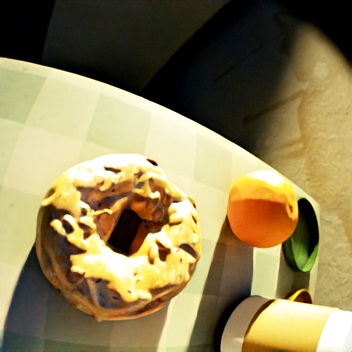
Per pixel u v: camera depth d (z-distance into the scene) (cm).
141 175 12.7
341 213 24.1
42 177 12.8
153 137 16.3
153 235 13.0
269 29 40.4
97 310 10.6
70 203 10.3
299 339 9.8
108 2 56.2
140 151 15.7
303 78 31.9
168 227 13.1
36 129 12.9
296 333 10.3
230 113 53.4
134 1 55.2
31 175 12.6
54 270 10.3
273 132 39.5
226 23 60.4
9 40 91.2
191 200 14.0
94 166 11.4
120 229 14.4
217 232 17.5
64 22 65.7
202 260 16.6
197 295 16.1
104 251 11.4
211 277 16.8
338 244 23.7
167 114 17.1
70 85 14.2
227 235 17.9
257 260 19.3
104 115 14.9
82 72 97.0
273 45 39.5
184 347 15.2
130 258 12.5
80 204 10.6
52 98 13.6
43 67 13.5
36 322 11.6
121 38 74.4
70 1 55.0
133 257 12.5
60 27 68.3
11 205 11.9
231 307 16.8
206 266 16.7
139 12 60.2
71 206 10.3
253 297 16.6
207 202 17.5
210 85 64.5
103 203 11.5
